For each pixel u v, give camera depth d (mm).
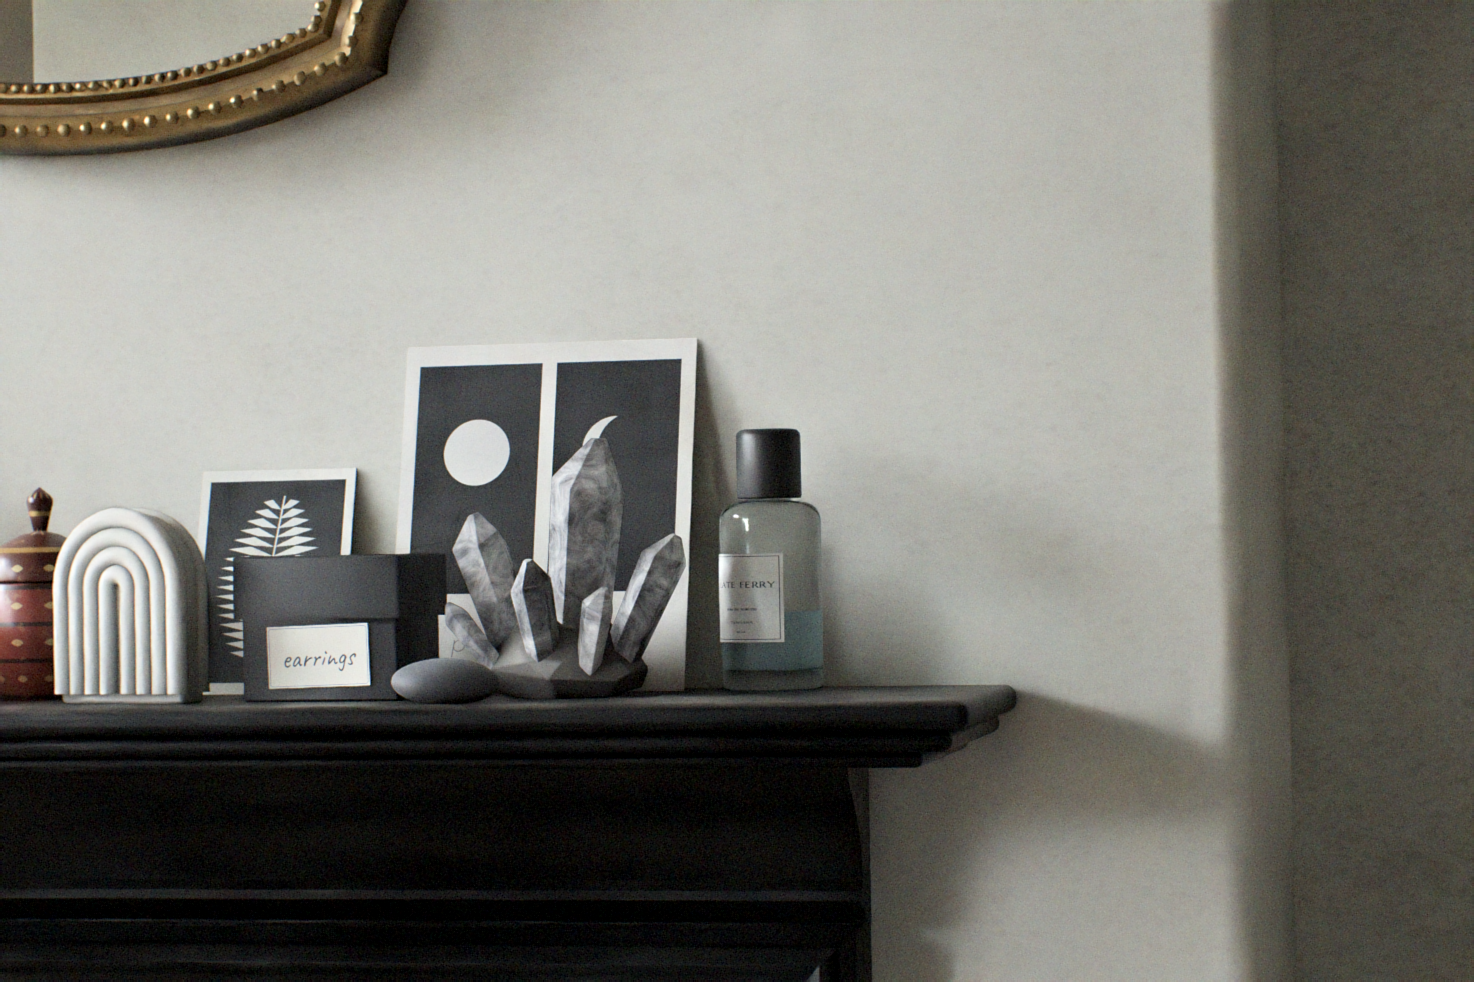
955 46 1486
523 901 1478
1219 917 1456
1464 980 1752
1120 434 1468
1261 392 1598
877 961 1488
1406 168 1763
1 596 1490
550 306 1524
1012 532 1478
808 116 1500
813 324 1498
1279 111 1778
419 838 1487
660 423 1502
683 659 1472
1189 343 1462
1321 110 1773
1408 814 1759
